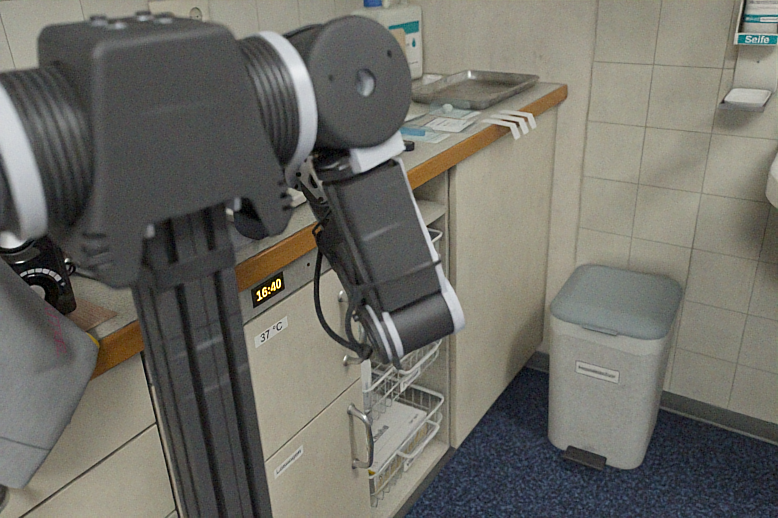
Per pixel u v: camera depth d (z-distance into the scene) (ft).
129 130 1.343
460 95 5.590
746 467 5.770
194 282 1.636
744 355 5.858
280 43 1.614
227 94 1.455
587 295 5.580
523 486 5.668
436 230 4.748
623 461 5.745
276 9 5.474
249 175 1.550
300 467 3.747
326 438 3.908
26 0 3.862
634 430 5.578
